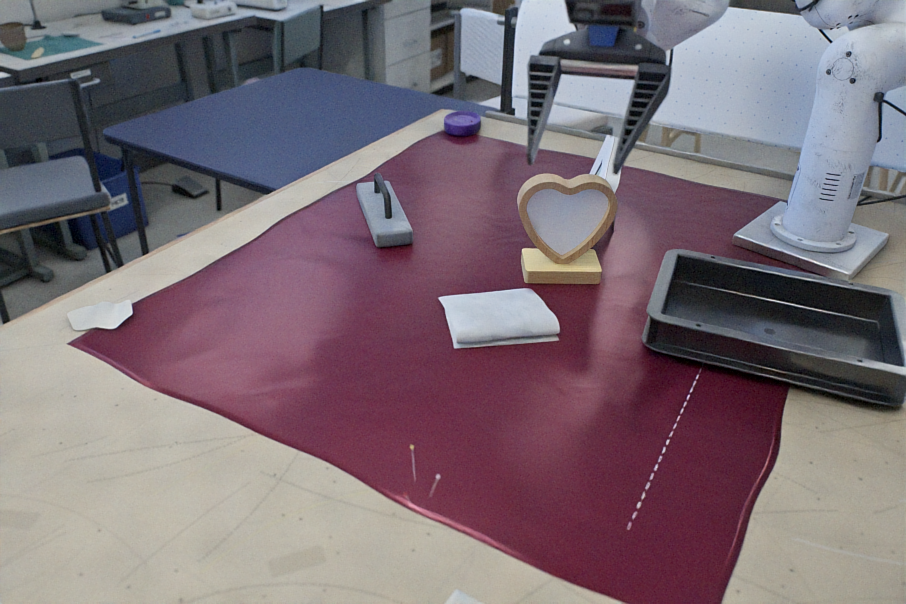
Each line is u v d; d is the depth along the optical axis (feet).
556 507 2.355
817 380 2.847
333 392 2.818
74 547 2.194
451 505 2.353
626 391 2.854
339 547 2.211
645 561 2.184
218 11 10.399
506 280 3.547
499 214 4.161
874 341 3.082
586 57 2.450
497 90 16.288
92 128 10.623
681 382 2.907
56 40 9.206
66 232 9.514
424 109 7.669
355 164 4.751
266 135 6.937
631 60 2.405
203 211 10.896
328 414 2.710
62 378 2.863
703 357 2.955
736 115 4.736
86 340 3.072
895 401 2.752
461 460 2.524
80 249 9.535
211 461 2.502
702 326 2.894
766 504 2.384
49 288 9.013
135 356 2.985
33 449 2.535
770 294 3.326
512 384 2.878
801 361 2.838
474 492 2.401
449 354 3.036
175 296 3.372
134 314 3.242
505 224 4.055
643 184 4.554
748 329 3.133
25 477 2.426
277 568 2.145
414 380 2.888
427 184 4.497
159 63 11.820
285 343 3.081
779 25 4.498
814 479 2.480
